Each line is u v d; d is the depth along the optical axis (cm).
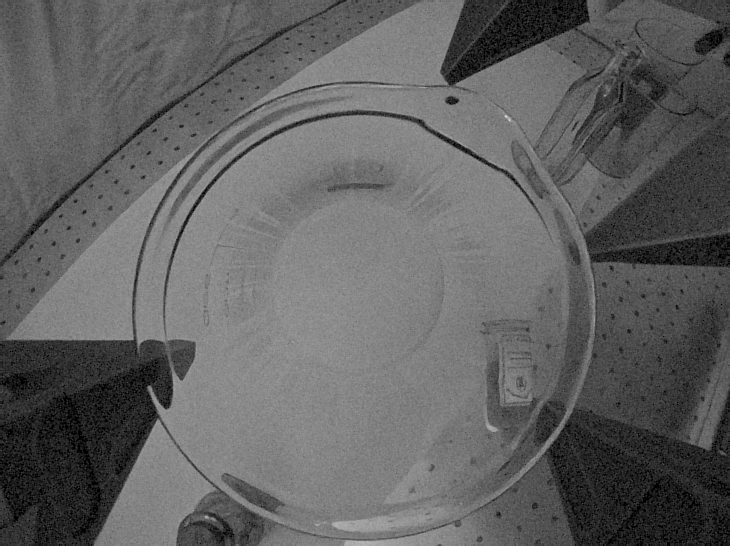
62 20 25.6
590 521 6.3
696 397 31.7
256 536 19.7
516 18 10.4
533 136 42.7
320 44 47.5
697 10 8.9
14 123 27.5
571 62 49.9
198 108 42.4
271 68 45.3
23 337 31.0
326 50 47.0
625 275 36.6
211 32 39.3
